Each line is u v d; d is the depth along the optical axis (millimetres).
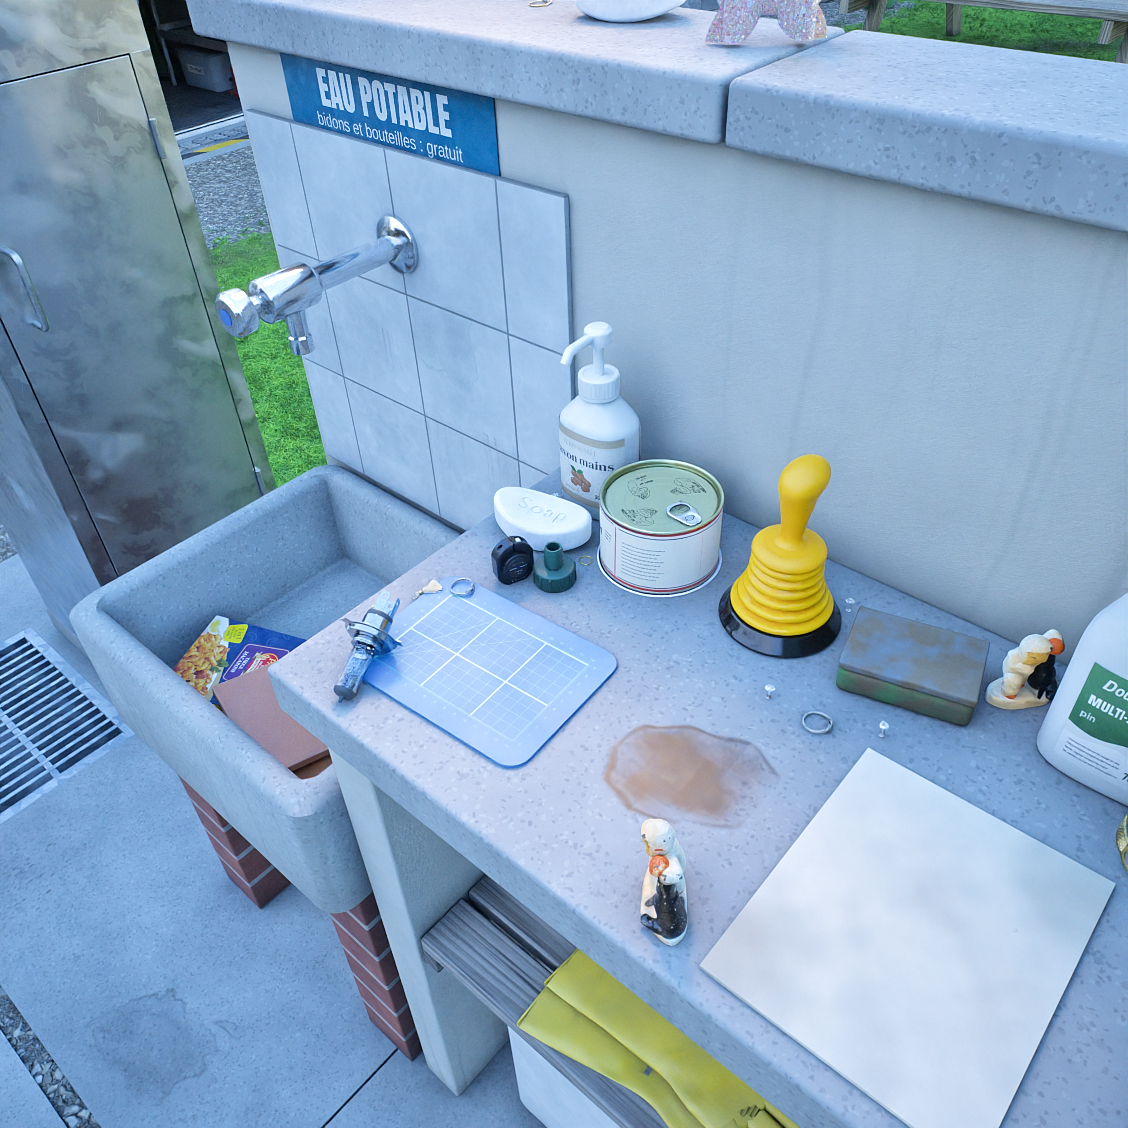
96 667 1139
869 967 541
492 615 773
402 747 677
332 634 768
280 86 984
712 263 741
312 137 981
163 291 1384
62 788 1669
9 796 1661
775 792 637
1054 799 624
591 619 770
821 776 645
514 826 624
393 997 1176
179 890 1509
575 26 765
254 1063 1304
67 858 1561
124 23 1201
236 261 3424
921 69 629
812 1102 498
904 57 654
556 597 791
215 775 1004
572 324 878
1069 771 632
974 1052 504
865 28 4802
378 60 838
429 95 847
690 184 717
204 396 1507
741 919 566
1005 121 540
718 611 766
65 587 1689
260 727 1094
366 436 1229
